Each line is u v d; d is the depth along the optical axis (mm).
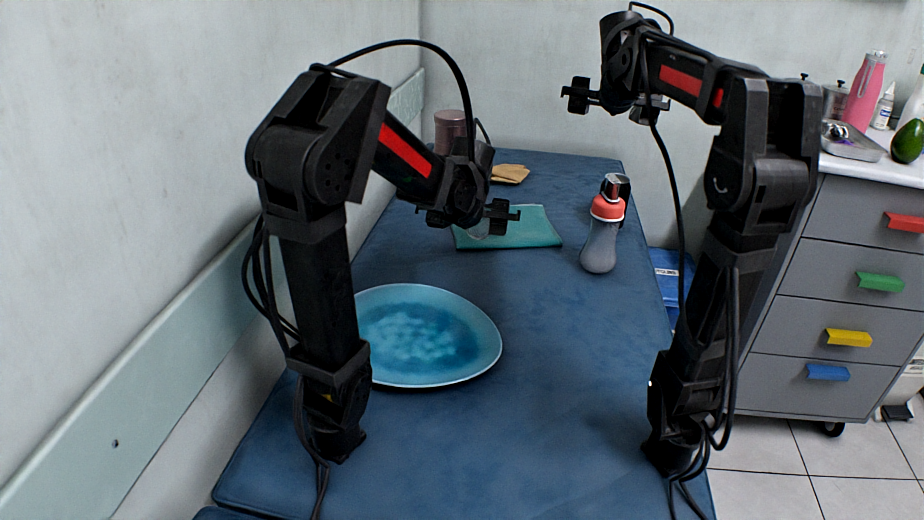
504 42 1377
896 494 1227
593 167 1396
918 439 1387
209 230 554
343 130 396
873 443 1391
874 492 1242
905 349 1147
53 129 329
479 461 600
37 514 320
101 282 399
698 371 511
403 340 763
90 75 355
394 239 1036
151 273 464
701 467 525
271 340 739
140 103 418
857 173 918
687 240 1615
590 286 912
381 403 672
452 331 783
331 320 488
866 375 1217
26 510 310
